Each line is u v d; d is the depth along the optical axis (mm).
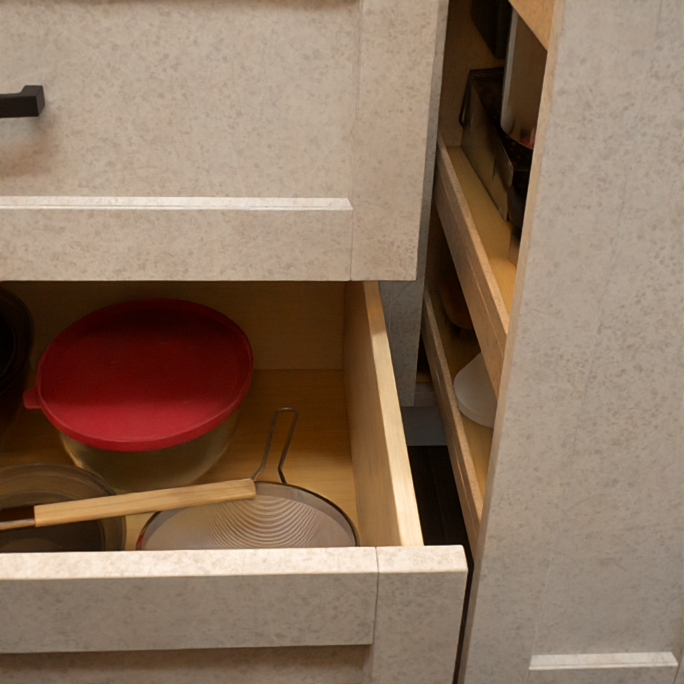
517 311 576
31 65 634
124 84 644
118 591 519
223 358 924
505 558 678
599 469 652
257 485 845
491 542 669
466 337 1095
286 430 1008
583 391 606
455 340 1089
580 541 686
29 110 626
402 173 679
